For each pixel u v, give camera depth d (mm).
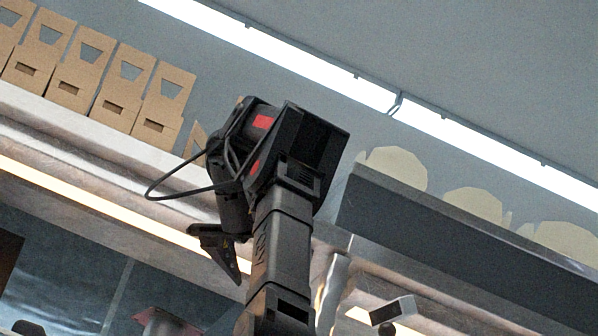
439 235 2433
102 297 6017
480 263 2442
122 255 6146
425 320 2368
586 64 4032
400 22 4117
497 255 2465
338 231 2312
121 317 6011
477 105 4411
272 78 4625
